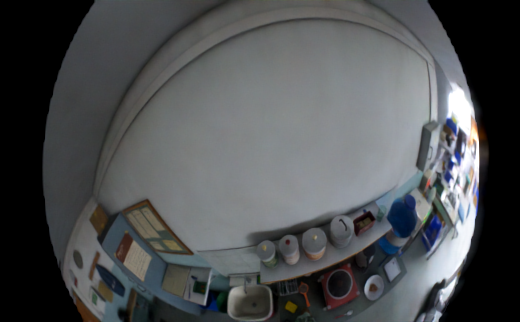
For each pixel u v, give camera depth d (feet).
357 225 1.758
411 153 1.491
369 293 1.470
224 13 0.777
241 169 1.630
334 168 1.644
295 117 1.336
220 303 3.882
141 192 1.845
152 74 0.974
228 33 0.869
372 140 1.428
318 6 0.697
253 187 1.764
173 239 2.481
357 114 1.276
